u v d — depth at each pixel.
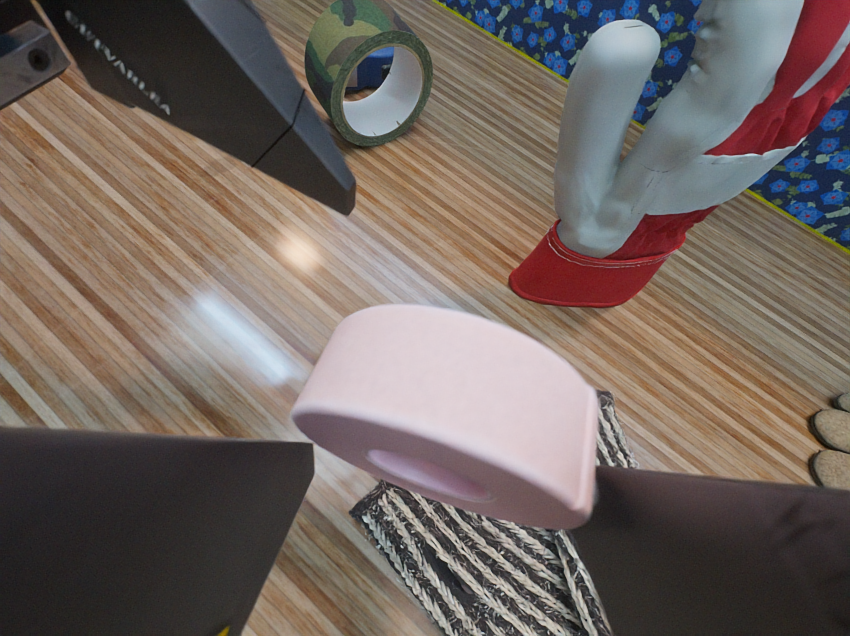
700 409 0.297
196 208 0.313
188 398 0.251
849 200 0.366
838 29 0.138
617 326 0.319
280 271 0.299
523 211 0.359
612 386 0.295
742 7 0.131
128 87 0.104
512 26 0.451
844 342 0.344
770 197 0.404
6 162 0.307
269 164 0.106
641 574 0.063
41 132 0.324
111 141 0.330
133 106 0.112
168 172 0.324
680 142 0.167
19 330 0.255
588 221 0.225
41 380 0.244
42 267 0.275
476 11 0.466
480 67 0.445
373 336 0.071
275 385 0.262
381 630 0.213
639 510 0.065
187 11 0.076
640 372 0.304
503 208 0.358
